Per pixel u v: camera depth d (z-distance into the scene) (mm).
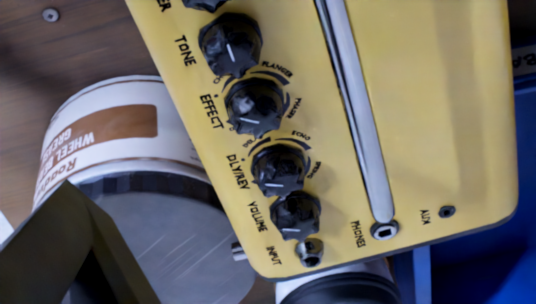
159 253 369
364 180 229
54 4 372
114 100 388
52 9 372
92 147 366
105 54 395
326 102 256
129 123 374
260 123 245
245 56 226
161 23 232
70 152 373
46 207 106
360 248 311
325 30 190
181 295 393
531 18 392
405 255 443
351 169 278
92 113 386
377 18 233
